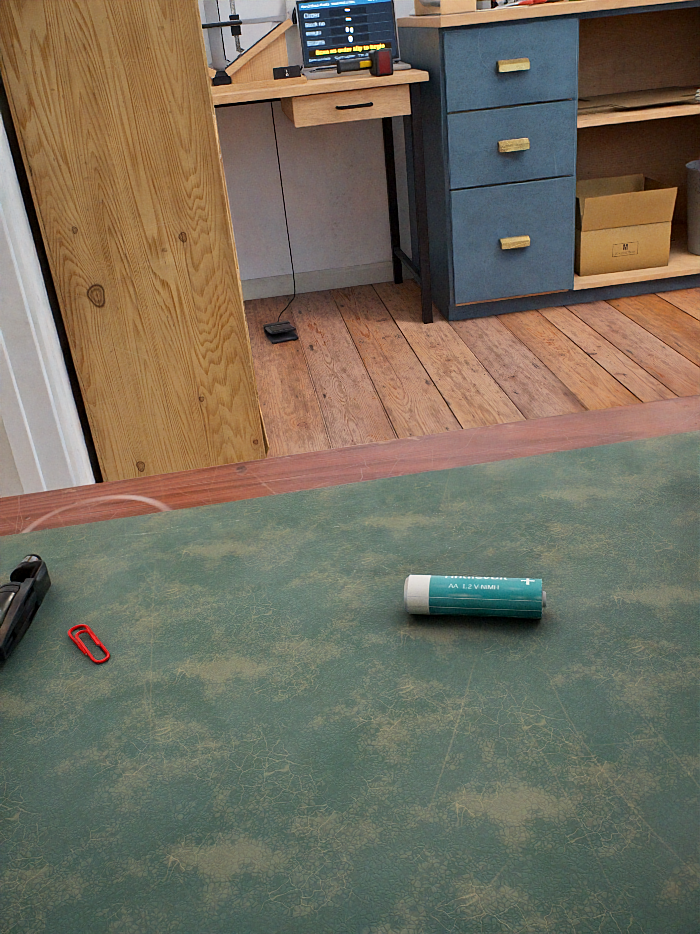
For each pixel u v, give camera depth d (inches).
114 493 17.36
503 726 10.83
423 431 86.77
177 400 57.92
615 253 116.26
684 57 126.54
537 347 104.21
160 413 58.15
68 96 49.17
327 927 8.67
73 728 11.51
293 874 9.24
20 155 53.64
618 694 11.13
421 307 122.04
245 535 15.42
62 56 48.27
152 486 17.47
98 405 57.30
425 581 12.71
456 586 12.56
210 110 50.53
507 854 9.22
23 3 46.93
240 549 15.02
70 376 58.38
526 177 106.62
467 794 9.96
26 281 49.45
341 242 131.91
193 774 10.61
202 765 10.72
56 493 17.59
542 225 109.51
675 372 93.85
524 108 103.06
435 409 91.17
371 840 9.53
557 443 17.49
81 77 48.85
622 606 12.69
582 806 9.67
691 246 121.37
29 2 46.94
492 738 10.67
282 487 16.93
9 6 46.89
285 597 13.66
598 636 12.16
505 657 11.95
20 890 9.38
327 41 113.78
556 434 17.85
